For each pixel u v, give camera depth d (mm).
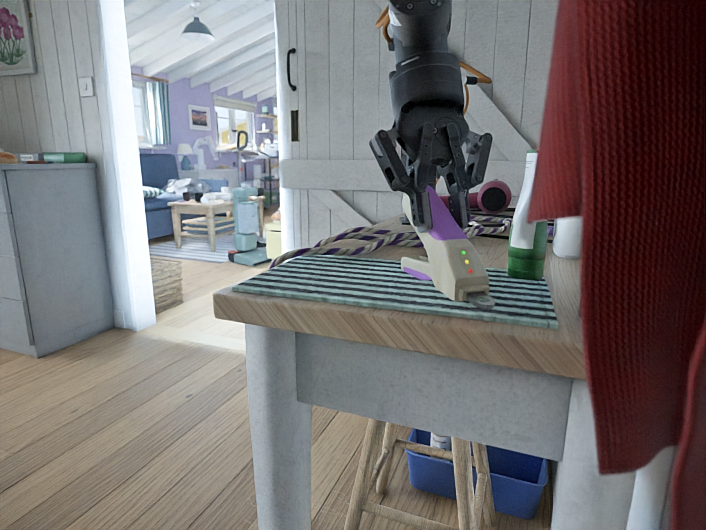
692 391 168
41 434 1450
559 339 342
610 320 241
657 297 240
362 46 1538
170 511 1138
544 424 394
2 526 1090
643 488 455
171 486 1225
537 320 370
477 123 1453
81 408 1600
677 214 230
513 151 1415
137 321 2290
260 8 4609
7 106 2323
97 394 1695
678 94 215
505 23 1363
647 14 206
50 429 1477
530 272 489
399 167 436
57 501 1169
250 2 4506
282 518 518
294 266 548
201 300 2804
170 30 4601
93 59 2044
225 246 4459
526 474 1203
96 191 2185
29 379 1804
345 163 1632
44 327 2005
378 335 392
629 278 236
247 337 478
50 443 1405
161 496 1189
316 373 474
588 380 249
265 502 523
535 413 395
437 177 911
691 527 186
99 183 2194
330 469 1294
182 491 1206
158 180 5443
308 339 469
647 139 218
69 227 2073
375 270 531
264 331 468
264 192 7307
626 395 250
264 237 4966
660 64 211
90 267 2191
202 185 5184
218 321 2447
